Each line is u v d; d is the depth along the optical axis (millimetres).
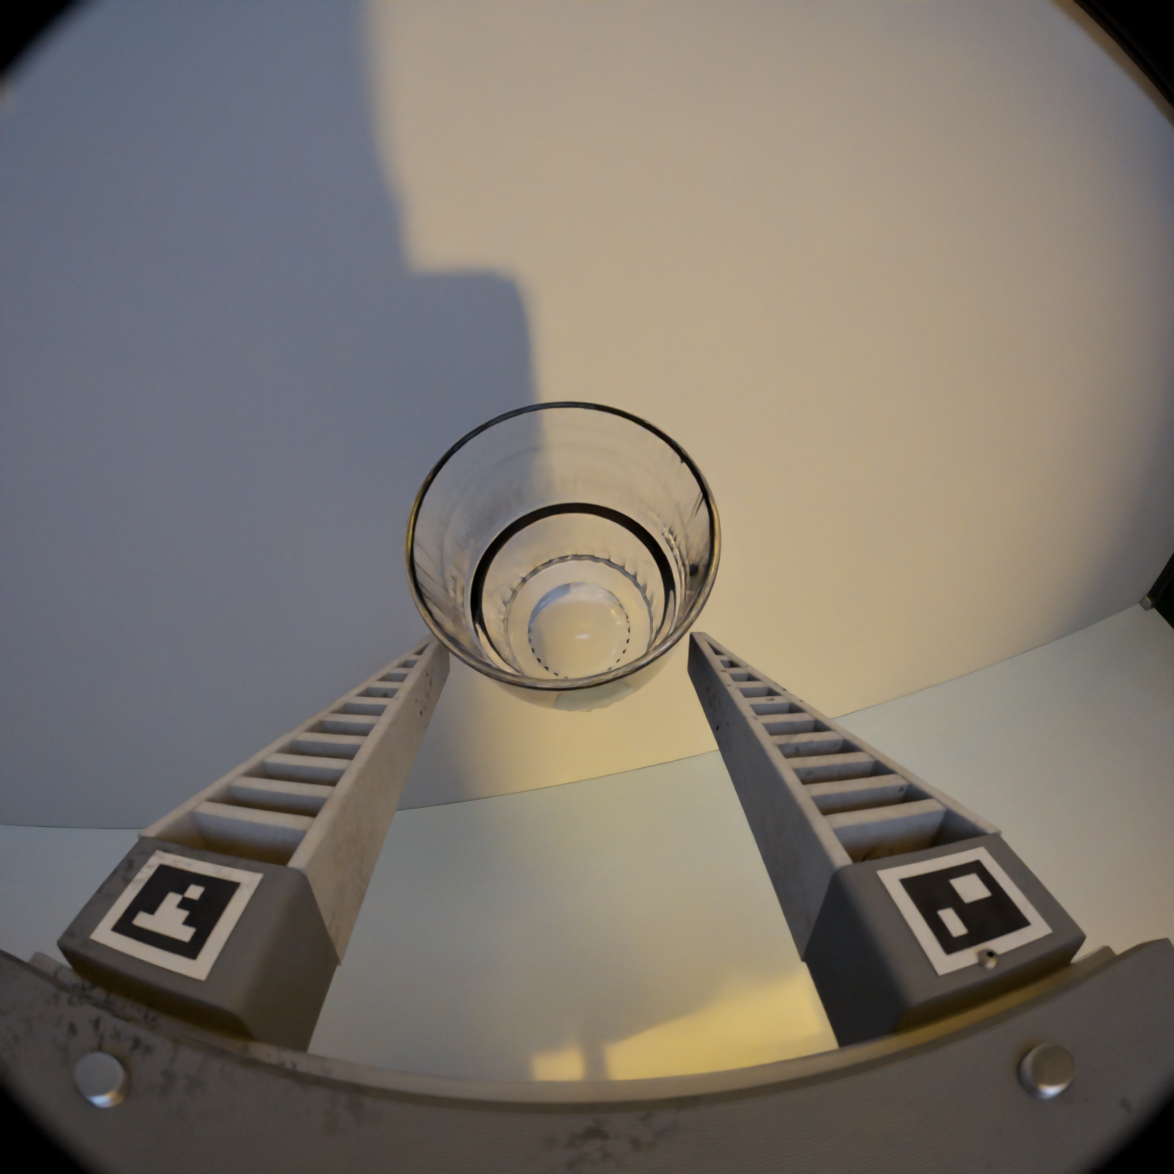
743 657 355
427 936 307
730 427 239
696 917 329
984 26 122
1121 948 263
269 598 232
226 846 67
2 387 129
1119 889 304
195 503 193
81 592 196
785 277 198
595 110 143
